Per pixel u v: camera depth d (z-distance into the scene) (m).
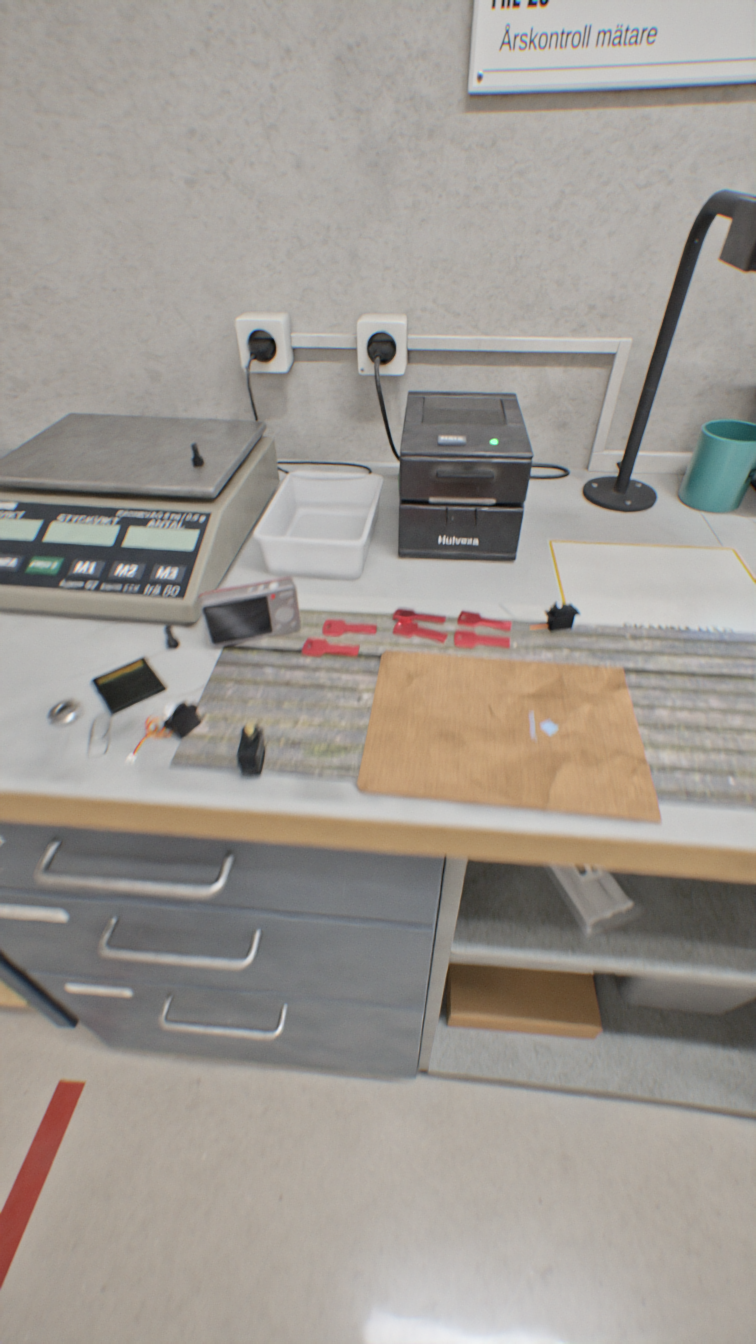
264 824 0.447
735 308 0.733
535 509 0.788
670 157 0.648
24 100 0.669
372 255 0.729
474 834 0.429
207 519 0.621
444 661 0.553
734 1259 0.907
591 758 0.467
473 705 0.511
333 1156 0.989
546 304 0.747
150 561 0.600
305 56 0.622
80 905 0.616
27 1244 0.925
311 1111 1.033
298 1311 0.869
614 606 0.625
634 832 0.423
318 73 0.629
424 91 0.630
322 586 0.656
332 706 0.513
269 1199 0.952
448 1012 1.012
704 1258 0.907
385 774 0.456
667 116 0.627
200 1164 0.984
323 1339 0.850
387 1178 0.969
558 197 0.676
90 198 0.720
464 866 0.518
